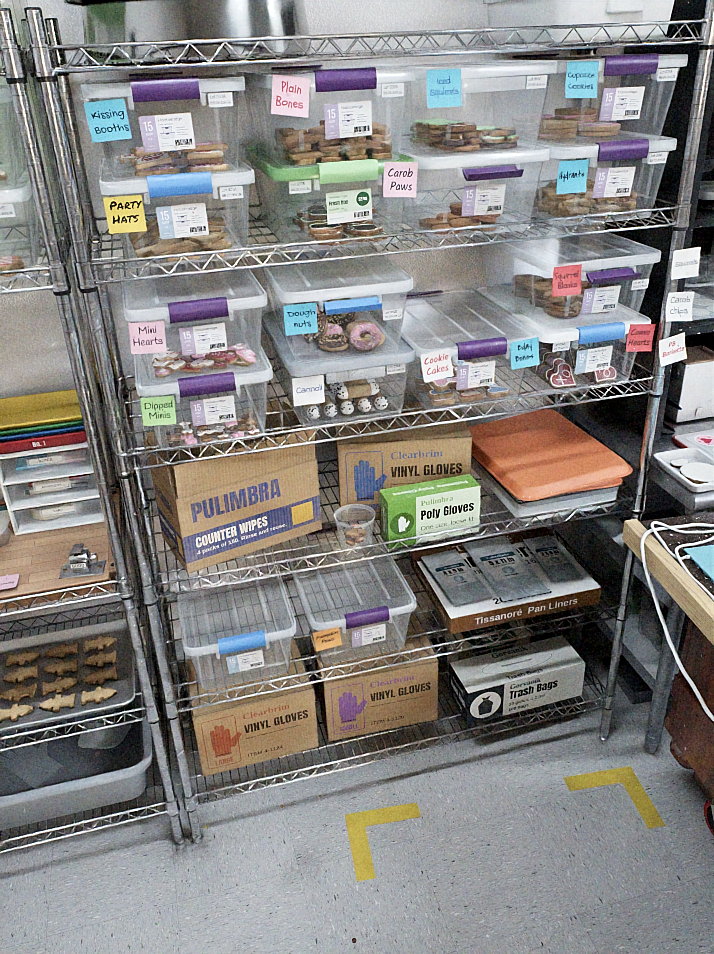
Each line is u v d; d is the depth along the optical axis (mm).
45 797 1949
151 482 2112
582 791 2197
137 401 1878
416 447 1866
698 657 1887
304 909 1927
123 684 1958
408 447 1864
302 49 1321
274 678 2109
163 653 1792
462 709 2236
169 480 1676
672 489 1875
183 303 1471
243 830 2128
